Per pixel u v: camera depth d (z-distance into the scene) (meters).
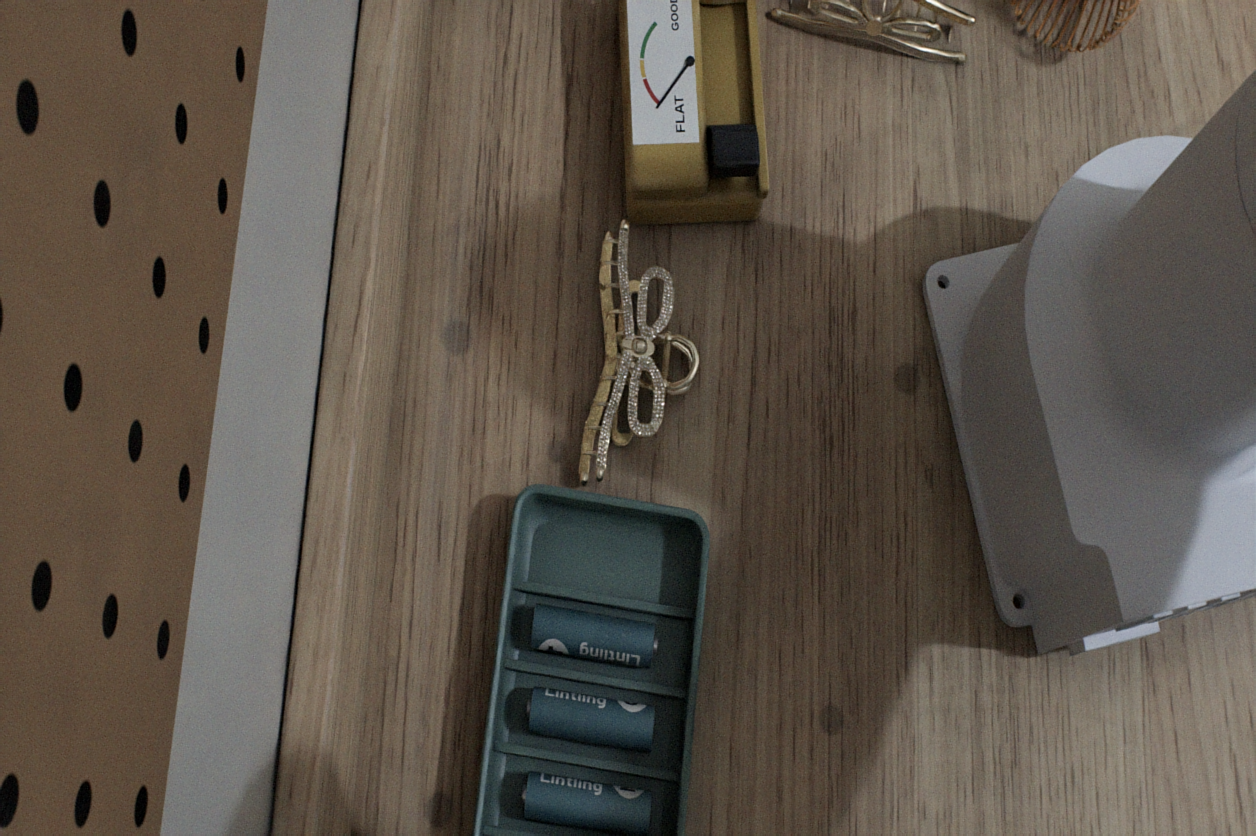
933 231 0.494
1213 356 0.343
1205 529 0.390
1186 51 0.517
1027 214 0.497
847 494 0.468
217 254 0.237
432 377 0.474
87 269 0.178
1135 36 0.518
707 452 0.470
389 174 0.441
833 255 0.491
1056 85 0.511
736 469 0.469
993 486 0.450
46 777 0.174
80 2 0.172
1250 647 0.459
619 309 0.462
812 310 0.485
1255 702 0.454
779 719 0.448
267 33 0.335
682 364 0.478
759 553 0.462
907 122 0.506
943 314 0.480
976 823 0.441
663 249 0.489
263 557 0.358
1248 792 0.446
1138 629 0.431
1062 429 0.397
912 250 0.492
